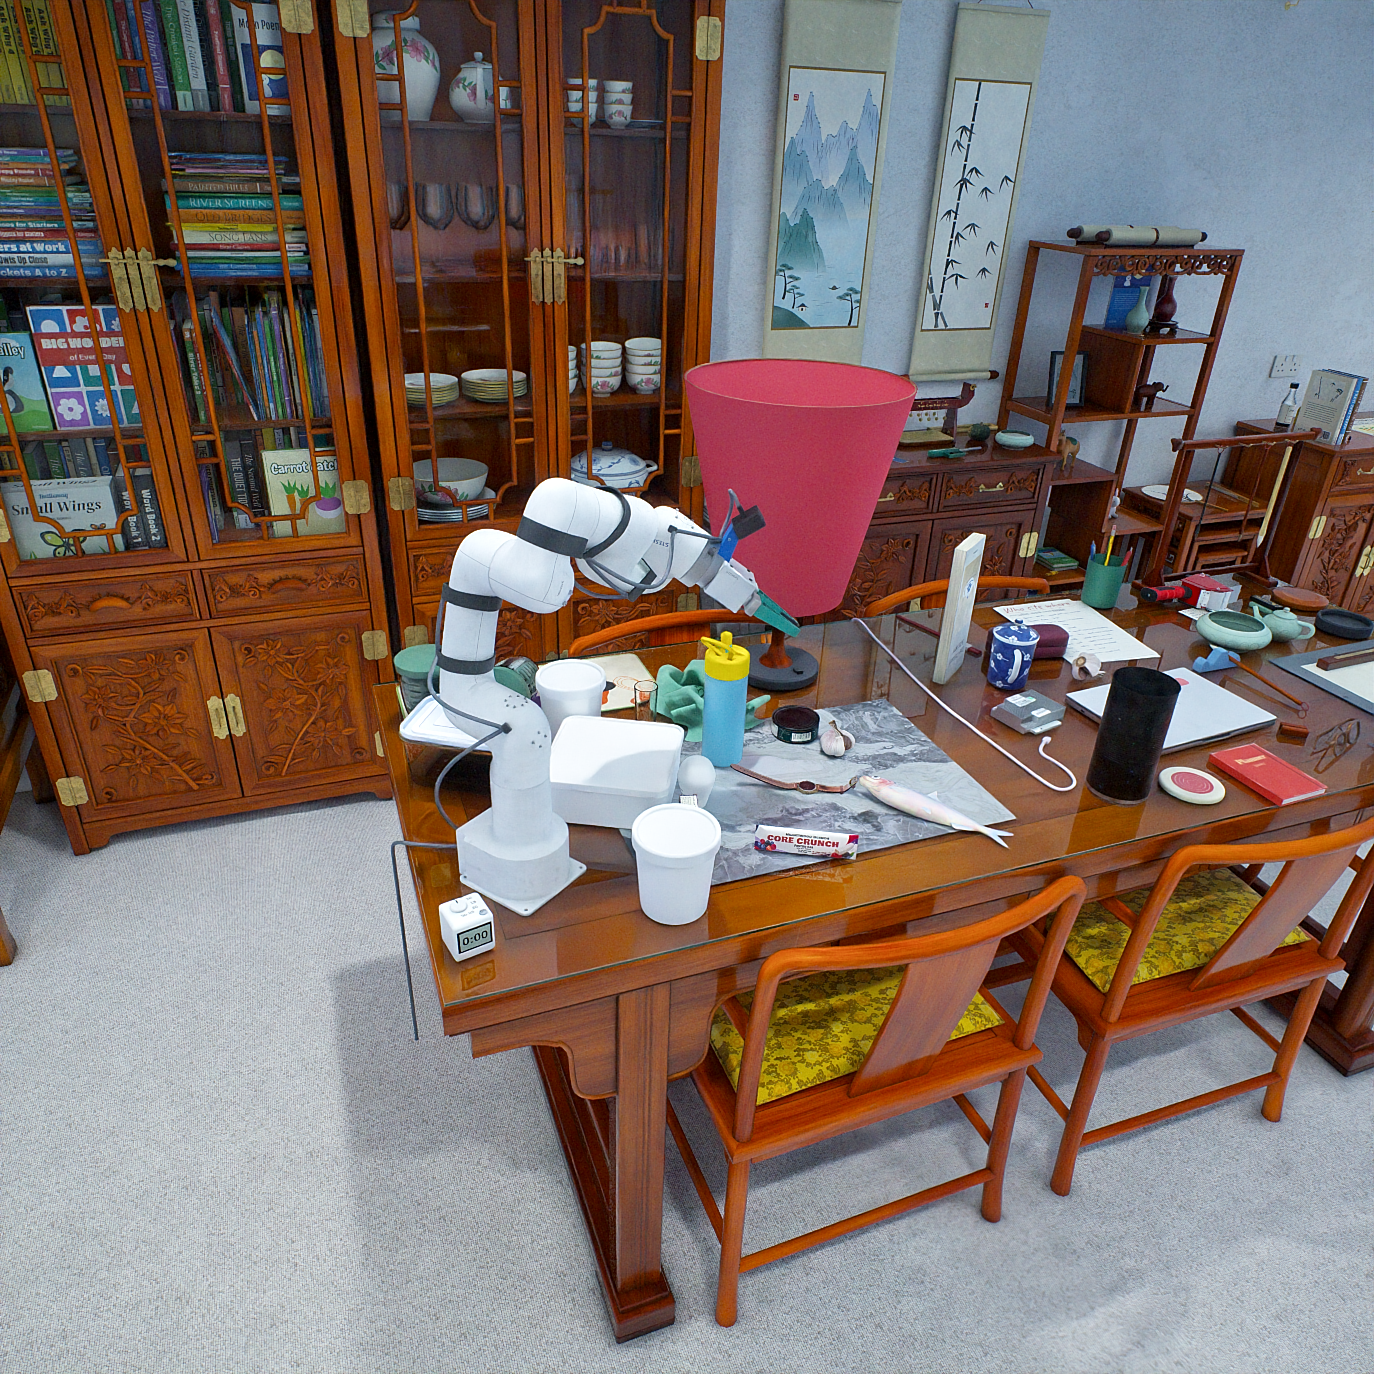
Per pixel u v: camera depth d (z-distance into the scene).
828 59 2.841
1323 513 3.784
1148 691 1.651
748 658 1.625
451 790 1.628
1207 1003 1.822
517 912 1.367
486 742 1.313
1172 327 3.434
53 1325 1.674
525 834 1.356
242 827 2.871
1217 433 4.025
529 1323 1.703
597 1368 1.645
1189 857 1.569
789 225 3.016
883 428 1.648
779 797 1.630
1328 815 1.723
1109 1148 2.042
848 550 1.793
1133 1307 1.762
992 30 2.965
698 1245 1.833
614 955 1.313
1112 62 3.164
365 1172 1.938
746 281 3.070
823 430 1.603
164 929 2.500
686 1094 2.122
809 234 3.050
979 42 2.968
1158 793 1.691
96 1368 1.619
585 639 2.156
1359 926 2.175
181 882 2.655
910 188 3.119
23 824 2.849
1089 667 1.999
